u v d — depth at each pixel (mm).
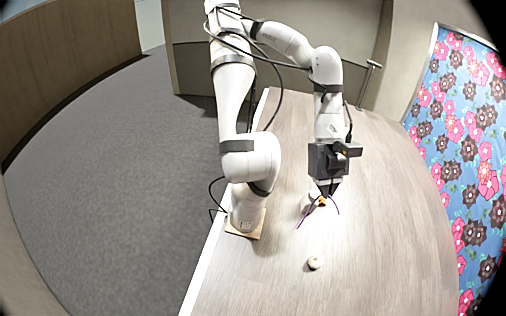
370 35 1472
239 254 468
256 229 514
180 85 2927
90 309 683
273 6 1654
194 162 1863
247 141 284
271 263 446
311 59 307
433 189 582
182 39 2265
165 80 3753
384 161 742
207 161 1876
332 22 1572
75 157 1895
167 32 2195
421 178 647
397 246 422
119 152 1968
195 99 2917
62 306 570
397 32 982
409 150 823
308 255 457
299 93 1244
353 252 444
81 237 1128
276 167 298
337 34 1668
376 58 1567
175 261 1138
